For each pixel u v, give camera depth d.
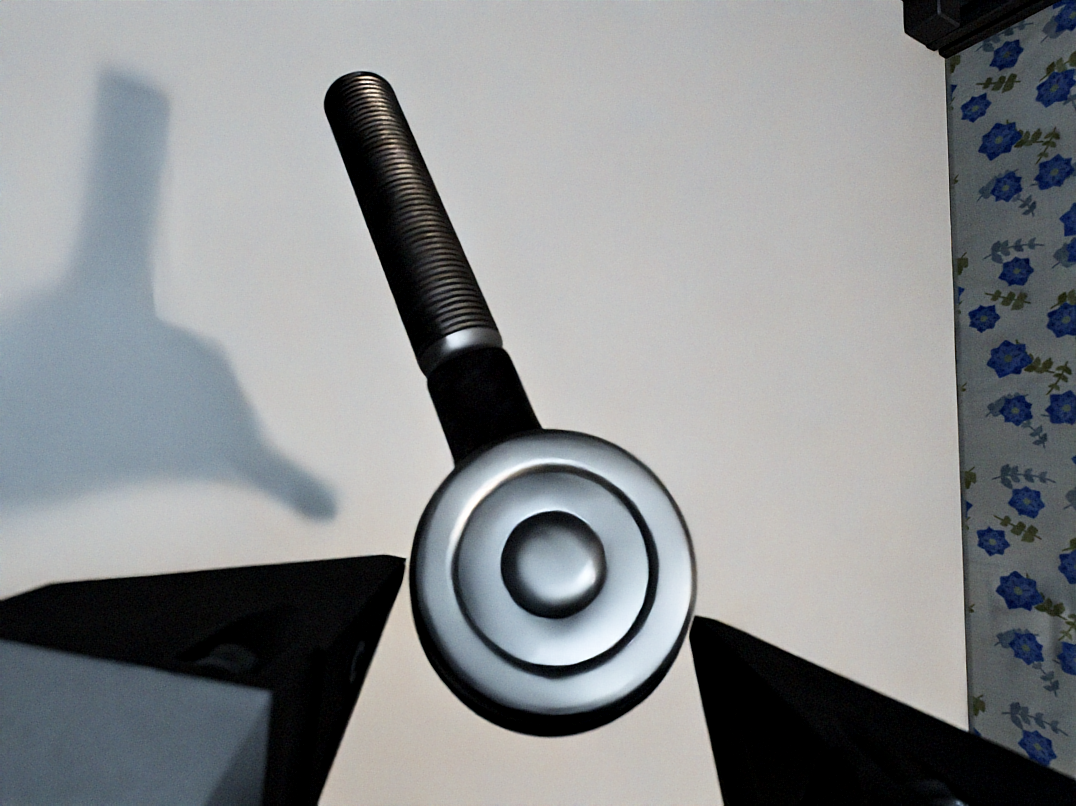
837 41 0.446
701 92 0.375
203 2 0.243
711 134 0.377
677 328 0.353
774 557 0.380
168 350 0.229
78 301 0.217
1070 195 0.438
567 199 0.321
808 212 0.417
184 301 0.233
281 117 0.254
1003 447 0.464
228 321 0.240
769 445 0.384
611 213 0.335
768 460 0.383
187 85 0.238
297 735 0.065
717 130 0.379
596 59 0.337
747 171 0.390
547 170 0.317
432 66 0.289
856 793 0.062
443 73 0.291
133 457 0.222
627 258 0.339
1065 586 0.427
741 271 0.382
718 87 0.382
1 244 0.208
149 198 0.230
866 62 0.462
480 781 0.278
